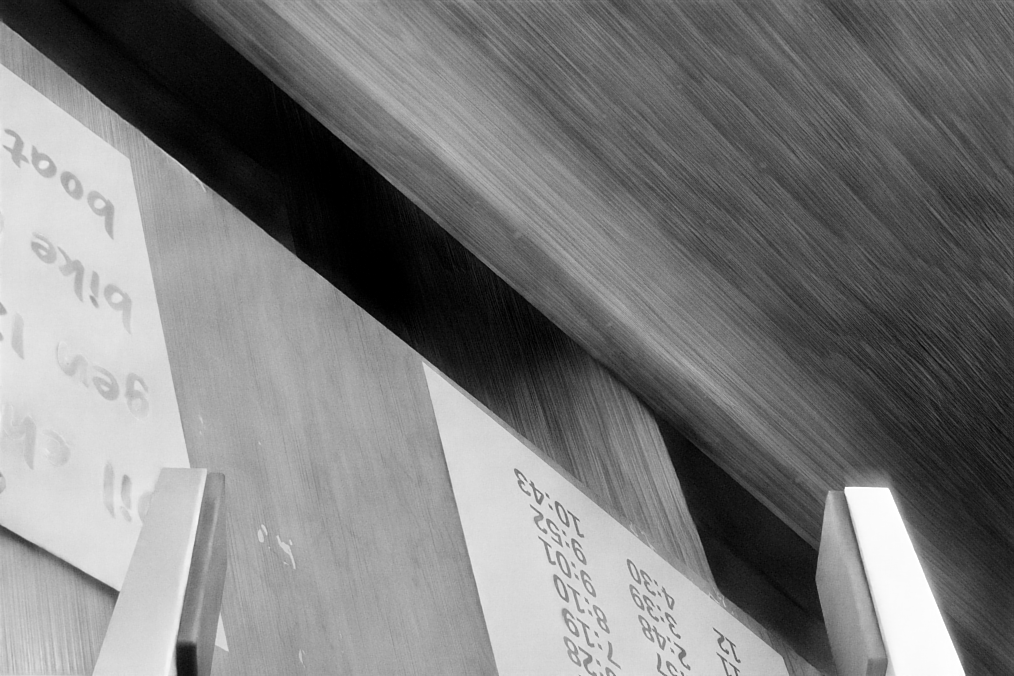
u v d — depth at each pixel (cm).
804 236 76.5
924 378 83.1
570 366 66.6
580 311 64.7
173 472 24.6
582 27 68.1
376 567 42.6
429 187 60.1
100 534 34.5
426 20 64.9
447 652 43.2
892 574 24.0
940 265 79.1
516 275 63.1
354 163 77.4
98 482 35.3
